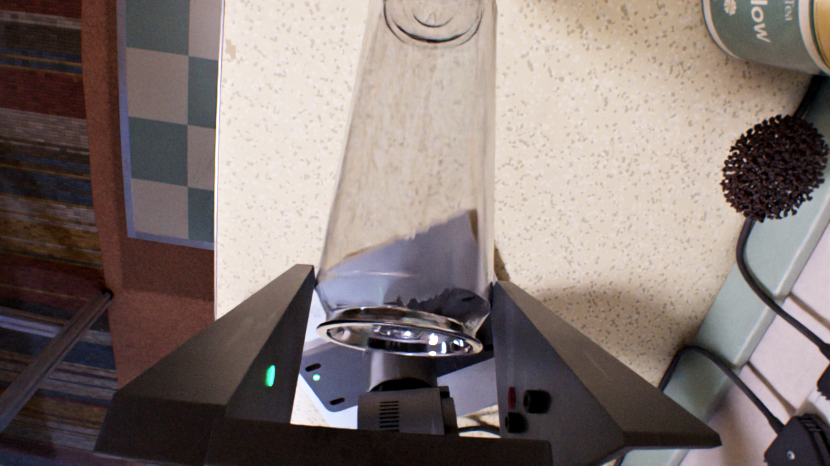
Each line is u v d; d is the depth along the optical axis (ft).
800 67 0.872
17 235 4.414
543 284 1.372
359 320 0.468
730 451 1.309
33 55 3.689
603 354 0.359
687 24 1.065
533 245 1.314
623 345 1.485
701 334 1.446
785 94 1.142
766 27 0.865
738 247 1.307
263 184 1.213
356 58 1.085
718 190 1.257
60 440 5.714
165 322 4.929
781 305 1.228
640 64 1.105
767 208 1.008
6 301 4.752
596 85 1.126
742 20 0.924
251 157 1.180
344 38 1.065
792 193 0.997
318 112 1.137
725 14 0.970
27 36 3.620
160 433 0.226
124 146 4.076
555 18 1.057
